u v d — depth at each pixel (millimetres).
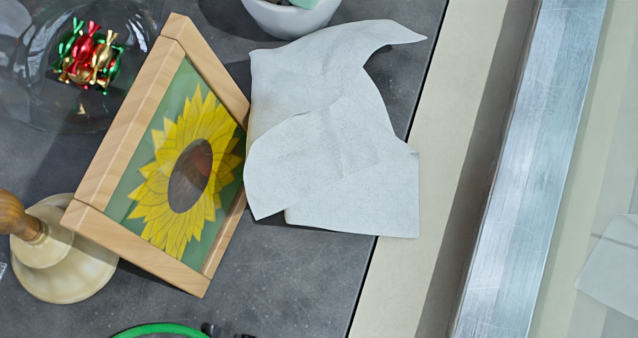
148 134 426
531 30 576
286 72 538
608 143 582
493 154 579
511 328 511
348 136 539
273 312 548
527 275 521
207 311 548
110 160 393
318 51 554
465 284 521
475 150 580
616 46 603
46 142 581
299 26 561
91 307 549
